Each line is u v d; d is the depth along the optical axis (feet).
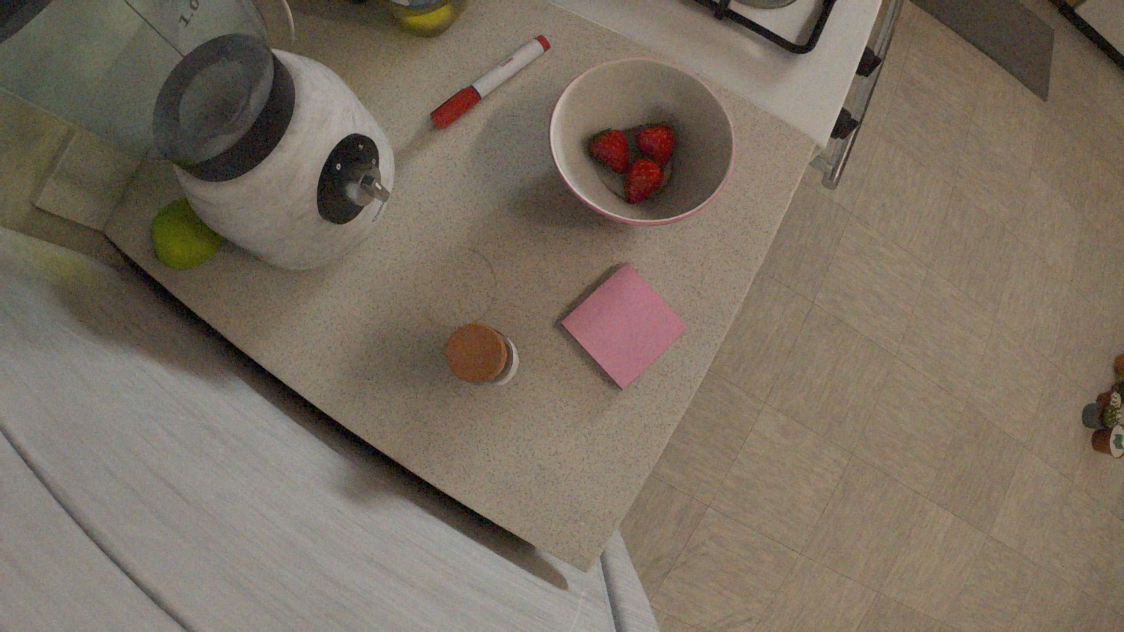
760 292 4.554
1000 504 4.214
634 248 1.538
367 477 1.438
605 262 1.532
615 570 1.916
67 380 0.787
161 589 0.533
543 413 1.471
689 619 4.136
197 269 1.541
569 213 1.554
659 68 1.406
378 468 1.570
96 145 1.375
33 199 1.247
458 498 1.438
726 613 4.138
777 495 4.291
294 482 1.109
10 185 1.163
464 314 1.513
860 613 4.100
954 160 4.754
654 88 1.474
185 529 0.683
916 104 4.849
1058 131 4.834
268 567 0.743
